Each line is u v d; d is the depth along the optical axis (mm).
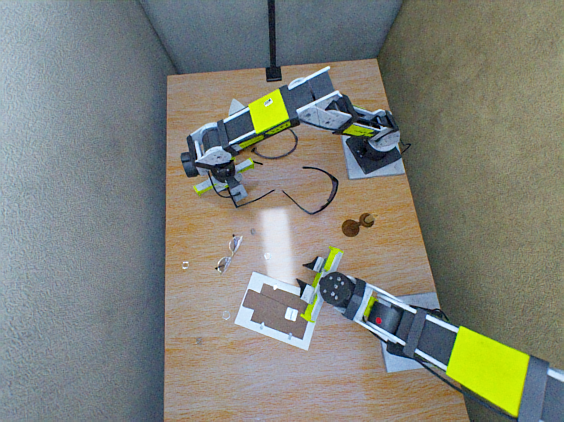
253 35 944
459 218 706
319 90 394
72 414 406
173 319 636
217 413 585
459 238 714
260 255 681
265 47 1002
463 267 709
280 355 618
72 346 419
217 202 718
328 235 697
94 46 549
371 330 365
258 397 594
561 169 446
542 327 506
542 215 486
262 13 865
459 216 705
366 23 943
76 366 423
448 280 778
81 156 480
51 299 389
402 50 907
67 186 441
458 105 670
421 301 639
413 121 882
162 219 799
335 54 1073
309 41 996
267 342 625
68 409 400
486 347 283
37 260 373
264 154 759
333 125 470
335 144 771
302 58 1076
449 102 701
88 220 482
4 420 310
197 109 797
